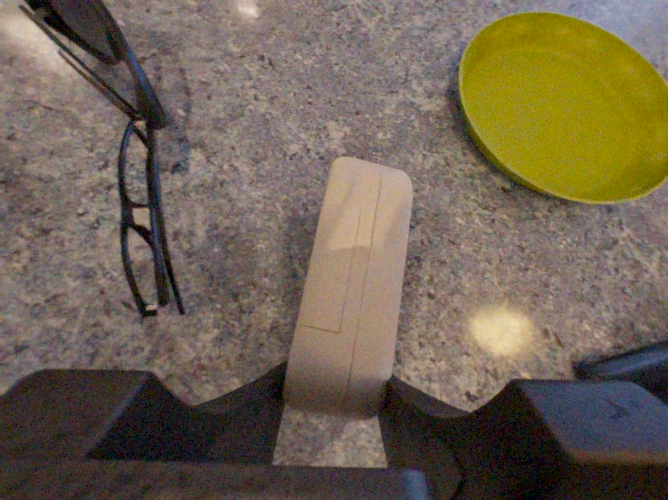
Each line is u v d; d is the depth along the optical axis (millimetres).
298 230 211
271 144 229
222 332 188
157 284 158
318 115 240
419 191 228
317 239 119
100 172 212
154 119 192
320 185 223
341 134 237
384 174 131
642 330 210
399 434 91
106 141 219
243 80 244
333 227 118
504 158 236
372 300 113
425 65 264
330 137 235
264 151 227
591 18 298
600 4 305
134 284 152
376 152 234
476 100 250
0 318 181
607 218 234
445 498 58
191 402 176
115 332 183
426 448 68
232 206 213
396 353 193
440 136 243
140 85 176
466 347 197
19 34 240
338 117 241
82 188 208
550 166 237
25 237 195
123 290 191
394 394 96
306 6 273
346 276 113
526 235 224
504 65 264
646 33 298
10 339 178
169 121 228
